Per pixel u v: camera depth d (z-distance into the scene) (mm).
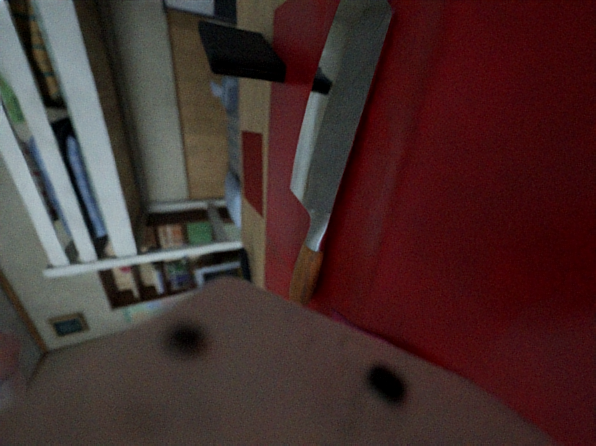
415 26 141
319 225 244
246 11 417
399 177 159
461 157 127
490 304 124
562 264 98
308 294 283
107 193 1471
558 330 102
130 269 2438
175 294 2797
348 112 194
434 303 153
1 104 1137
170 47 2021
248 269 589
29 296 2421
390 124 166
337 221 240
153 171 2384
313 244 249
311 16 238
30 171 1287
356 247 218
